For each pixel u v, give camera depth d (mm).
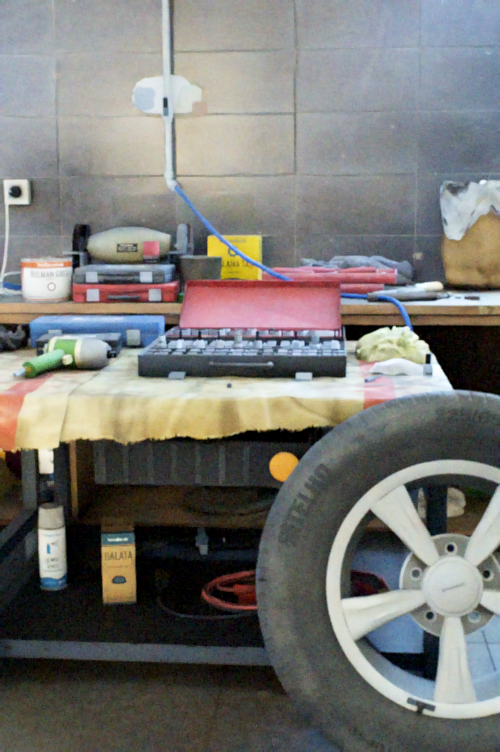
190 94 3565
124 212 3659
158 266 3080
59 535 2466
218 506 3189
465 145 3516
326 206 3593
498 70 3464
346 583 1849
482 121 3498
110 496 3389
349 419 1844
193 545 2792
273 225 3621
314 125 3549
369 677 1787
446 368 3610
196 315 2893
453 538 1836
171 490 3453
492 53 3456
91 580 2544
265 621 1807
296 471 1835
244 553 2727
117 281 2997
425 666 2137
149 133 3602
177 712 2135
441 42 3465
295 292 2940
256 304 2913
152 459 2134
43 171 3658
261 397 2051
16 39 3586
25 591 2477
